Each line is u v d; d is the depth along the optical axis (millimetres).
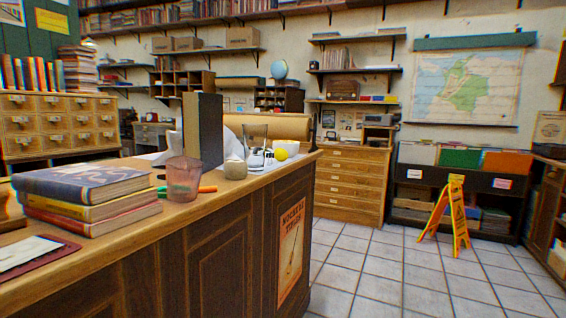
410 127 3102
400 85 3072
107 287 460
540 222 2270
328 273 2015
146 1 4103
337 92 3114
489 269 2133
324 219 3011
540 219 2276
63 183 456
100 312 462
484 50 2703
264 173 917
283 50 3551
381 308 1673
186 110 840
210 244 720
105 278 455
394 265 2148
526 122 2682
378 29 2867
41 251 383
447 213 2700
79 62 2055
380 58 3108
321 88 3390
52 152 1801
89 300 435
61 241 421
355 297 1764
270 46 3613
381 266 2128
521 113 2686
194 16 3803
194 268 669
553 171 2152
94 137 2039
